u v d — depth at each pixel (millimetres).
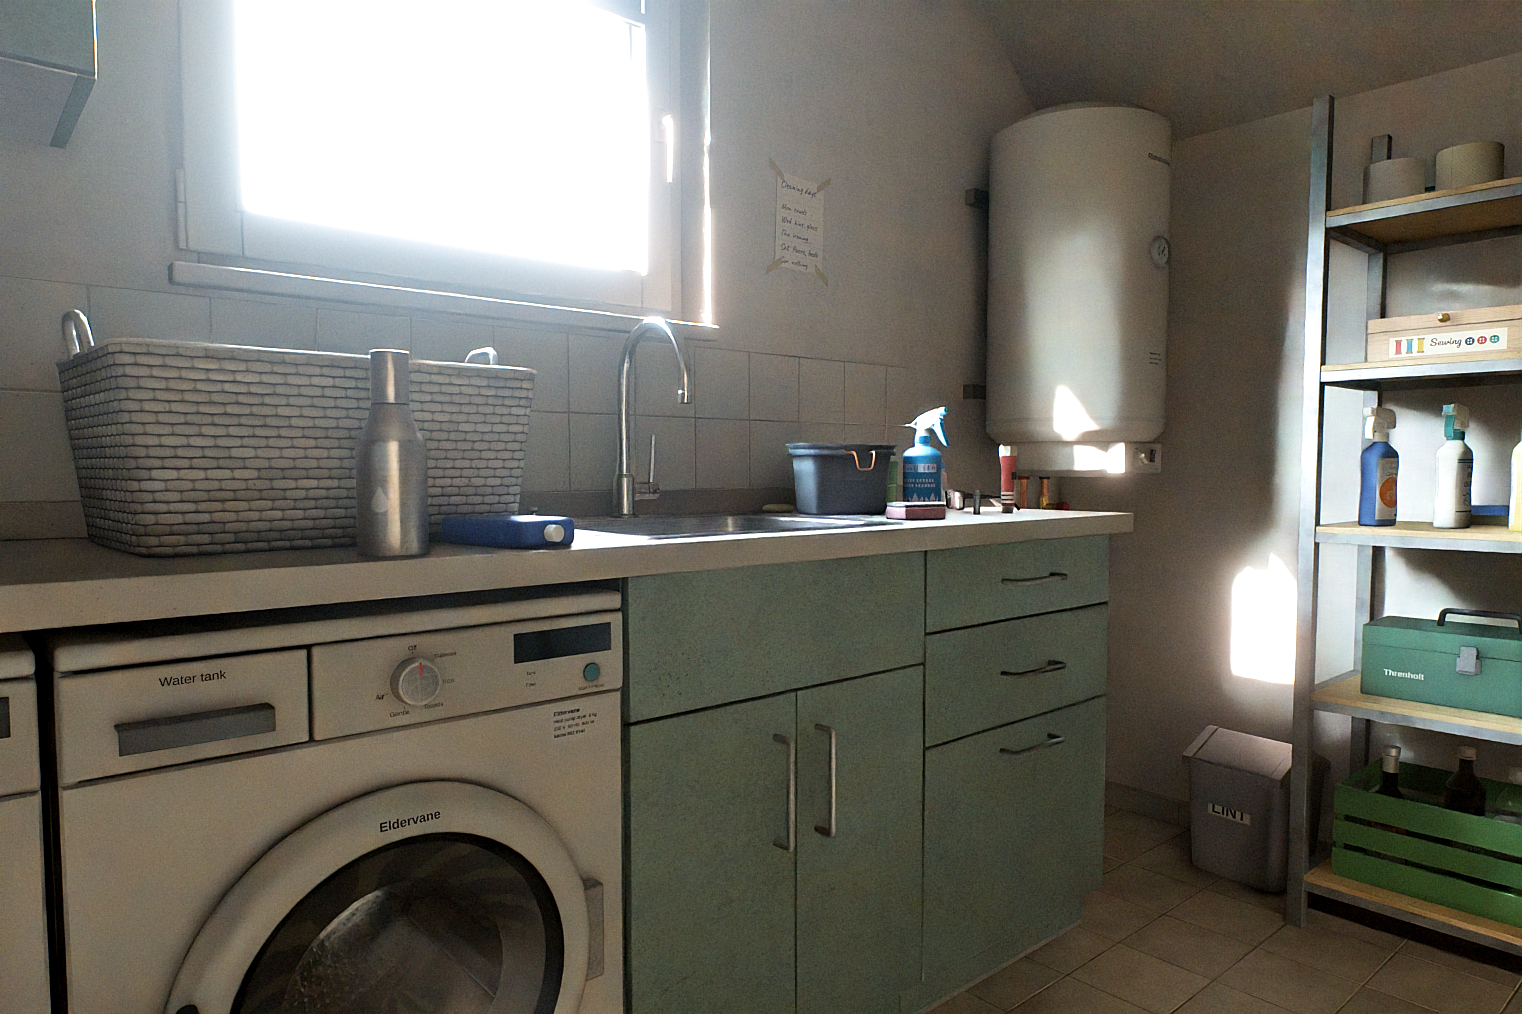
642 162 2011
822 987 1530
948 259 2568
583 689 1212
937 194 2527
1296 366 2447
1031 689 1879
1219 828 2369
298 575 954
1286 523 2479
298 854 968
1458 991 1859
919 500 1945
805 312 2236
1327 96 2008
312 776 1009
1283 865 2286
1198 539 2652
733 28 2062
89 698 874
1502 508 2045
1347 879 2081
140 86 1371
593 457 1874
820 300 2266
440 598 1176
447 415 1245
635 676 1270
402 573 1022
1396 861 2066
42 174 1303
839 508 1906
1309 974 1921
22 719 843
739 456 2115
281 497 1119
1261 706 2543
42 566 953
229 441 1073
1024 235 2381
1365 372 1978
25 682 844
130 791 903
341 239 1633
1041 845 1927
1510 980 1898
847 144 2302
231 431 1073
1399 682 2021
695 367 2026
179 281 1385
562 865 1158
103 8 1339
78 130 1327
